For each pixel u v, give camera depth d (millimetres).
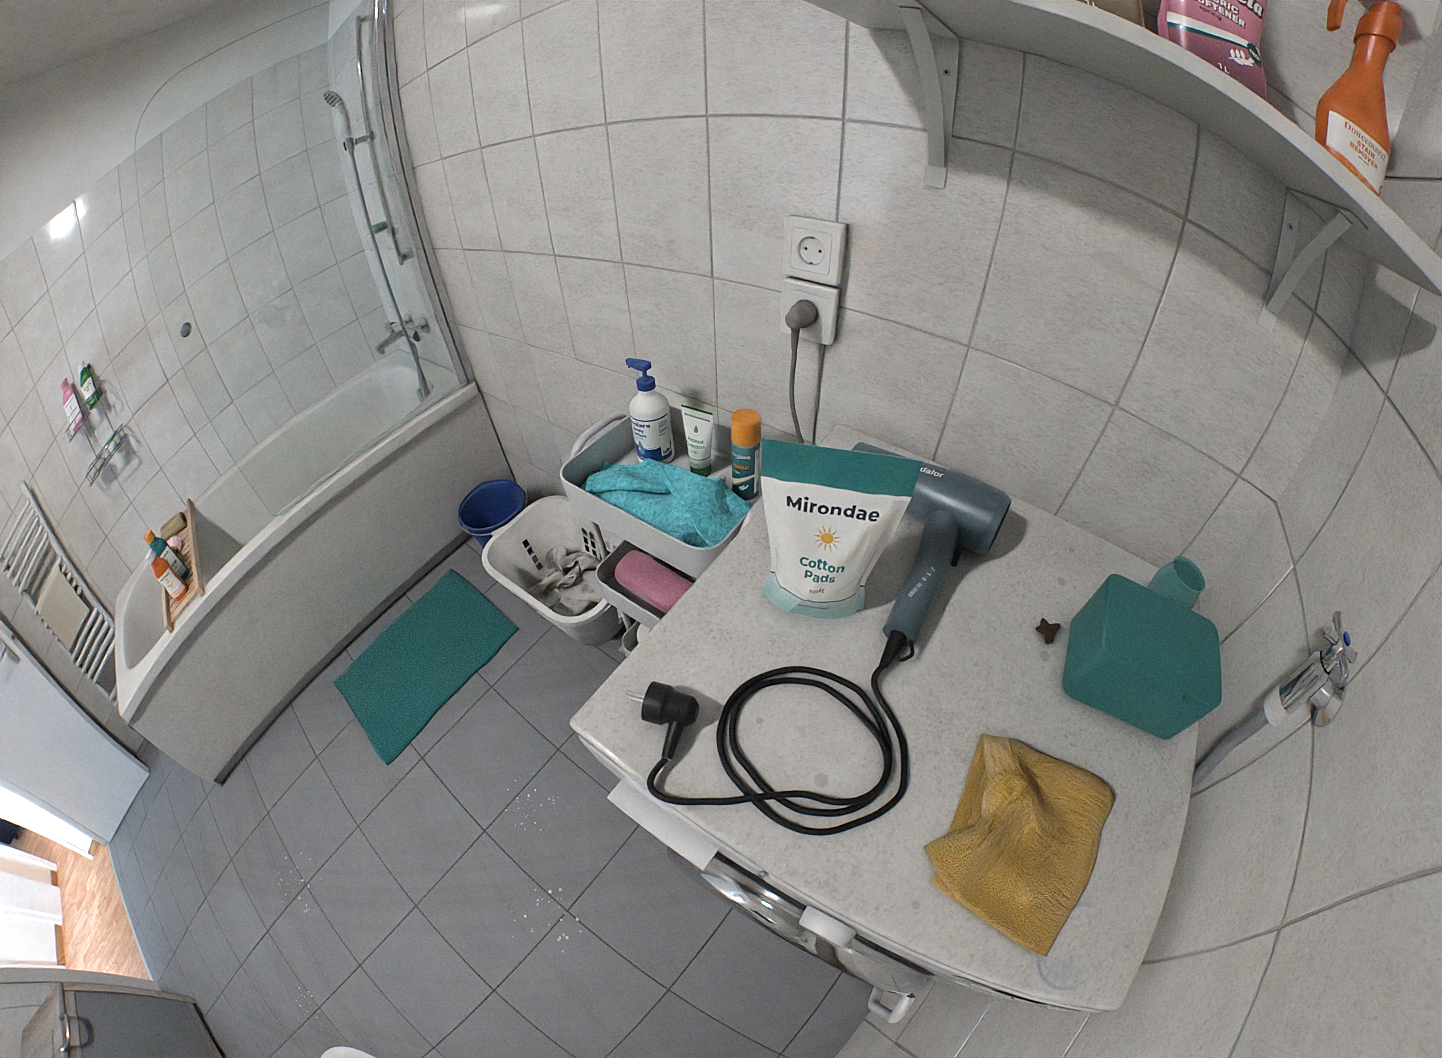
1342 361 188
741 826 346
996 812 309
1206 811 288
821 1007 744
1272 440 329
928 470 523
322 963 654
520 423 1441
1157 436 448
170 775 874
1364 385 146
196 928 472
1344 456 202
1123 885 265
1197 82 97
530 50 539
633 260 769
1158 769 332
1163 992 154
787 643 461
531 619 1468
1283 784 183
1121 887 265
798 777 373
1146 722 351
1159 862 268
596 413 1148
